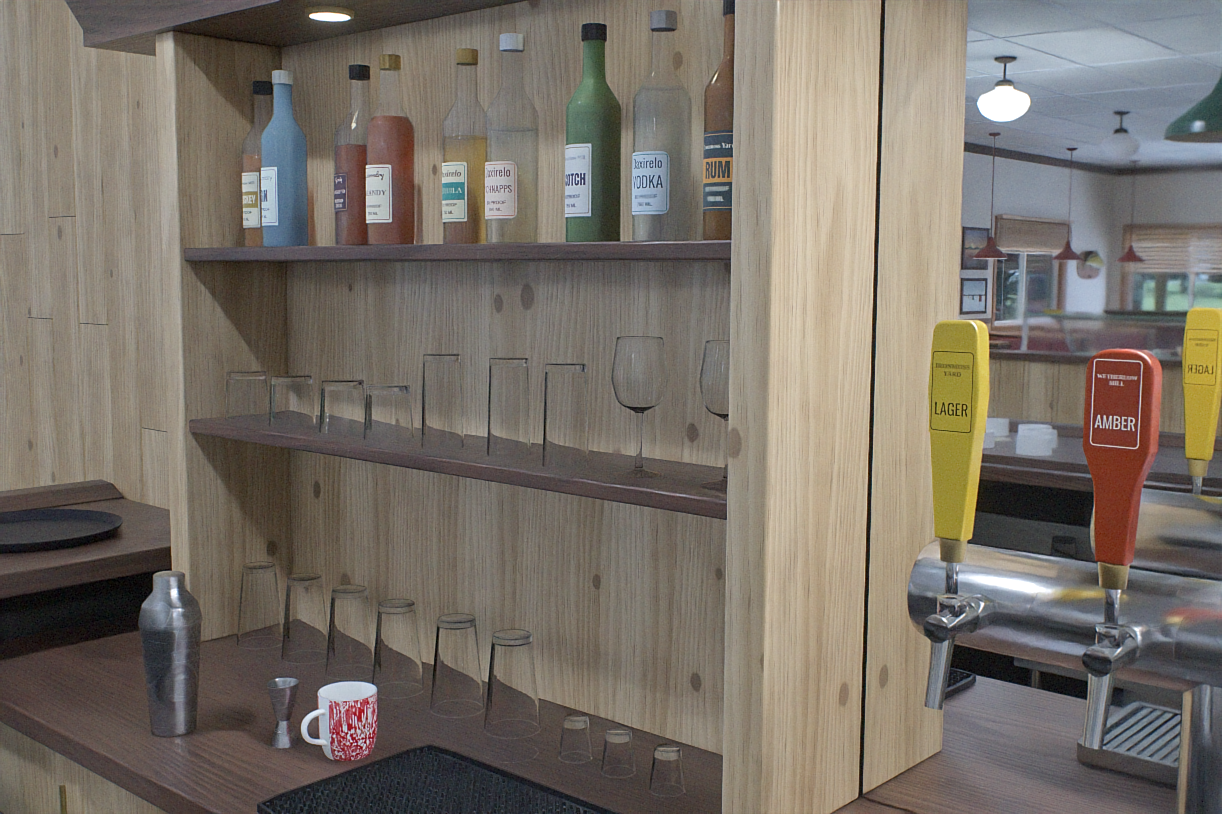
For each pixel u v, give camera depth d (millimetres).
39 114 3158
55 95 3096
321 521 2468
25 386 3325
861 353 1626
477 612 2190
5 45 3253
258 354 2448
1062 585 1218
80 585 2553
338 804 1659
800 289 1512
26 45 3177
